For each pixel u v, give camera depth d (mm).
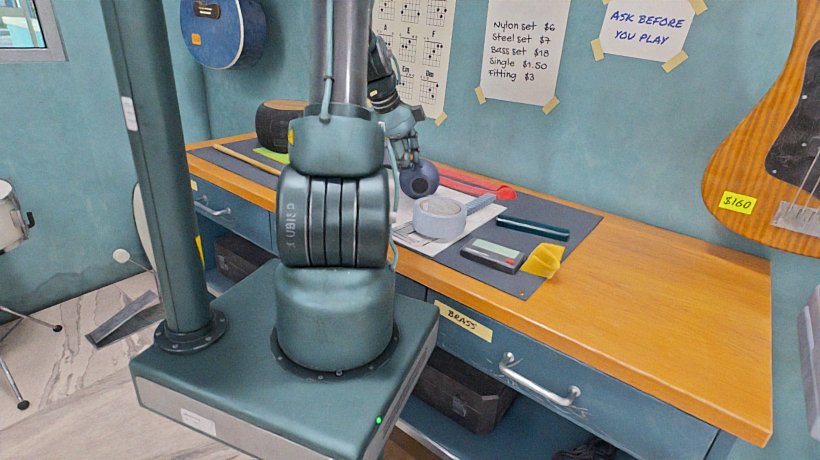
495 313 713
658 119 975
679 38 908
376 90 848
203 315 568
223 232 1489
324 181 479
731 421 543
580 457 920
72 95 1654
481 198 1041
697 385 578
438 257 821
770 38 826
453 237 894
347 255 489
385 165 1149
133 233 1990
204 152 1263
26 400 1382
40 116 1599
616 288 777
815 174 754
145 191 478
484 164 1274
